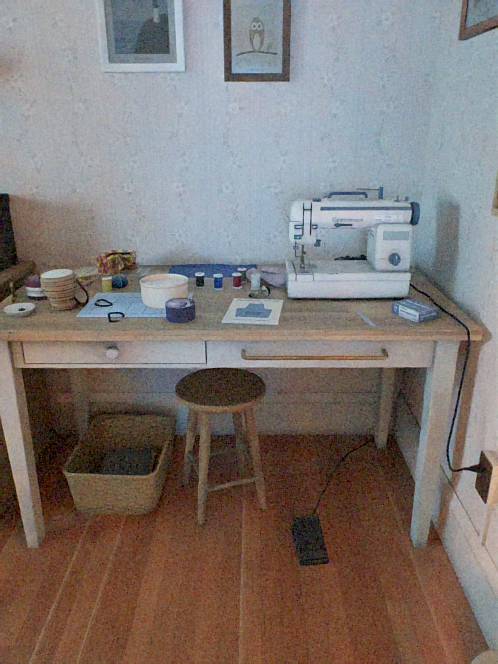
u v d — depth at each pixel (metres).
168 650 1.385
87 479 1.808
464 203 1.599
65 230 2.057
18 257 2.095
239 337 1.422
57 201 2.019
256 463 1.820
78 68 1.861
